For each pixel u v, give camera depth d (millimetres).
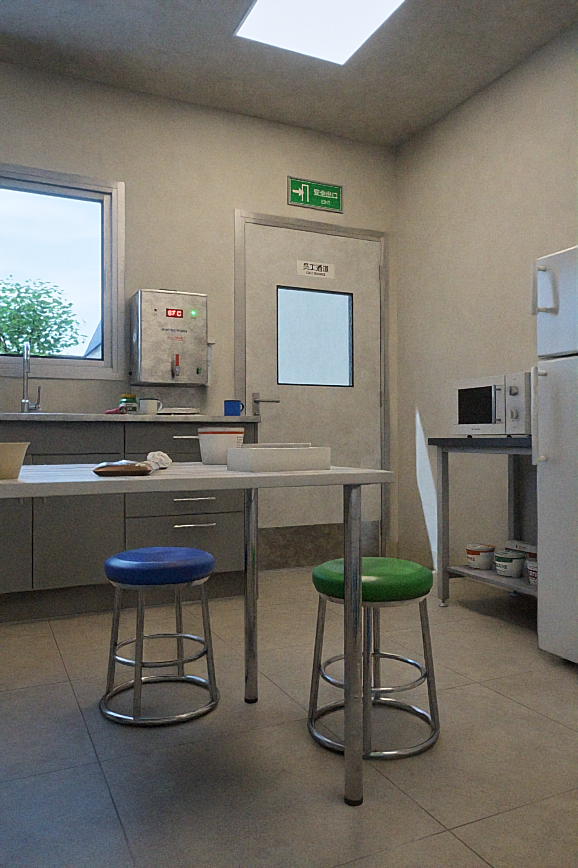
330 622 2833
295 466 1439
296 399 3965
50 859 1245
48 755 1654
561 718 1860
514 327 3337
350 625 1423
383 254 4235
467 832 1325
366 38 3079
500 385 2793
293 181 3958
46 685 2123
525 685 2107
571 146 3012
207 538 3136
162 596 3107
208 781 1526
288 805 1425
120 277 3513
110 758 1637
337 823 1358
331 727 1808
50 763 1613
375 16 2919
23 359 3232
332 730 1789
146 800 1447
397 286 4278
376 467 4207
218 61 3287
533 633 2664
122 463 1295
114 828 1344
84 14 2919
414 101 3686
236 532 3200
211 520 3145
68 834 1324
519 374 2693
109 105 3499
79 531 2885
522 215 3286
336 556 4077
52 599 2896
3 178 3291
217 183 3757
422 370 4037
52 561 2836
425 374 4010
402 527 4233
